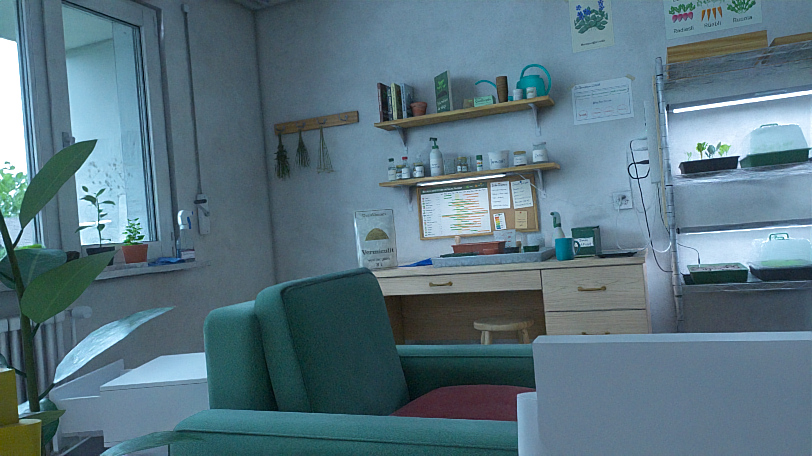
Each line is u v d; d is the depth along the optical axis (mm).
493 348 1651
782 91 2633
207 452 1154
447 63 3505
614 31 3158
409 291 2920
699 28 3007
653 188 3108
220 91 3619
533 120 3328
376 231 3056
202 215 3346
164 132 3231
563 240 2644
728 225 2736
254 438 1126
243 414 1208
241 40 3848
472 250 3082
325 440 1071
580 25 3220
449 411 1316
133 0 3093
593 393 267
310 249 3886
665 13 3063
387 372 1553
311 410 1255
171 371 2188
